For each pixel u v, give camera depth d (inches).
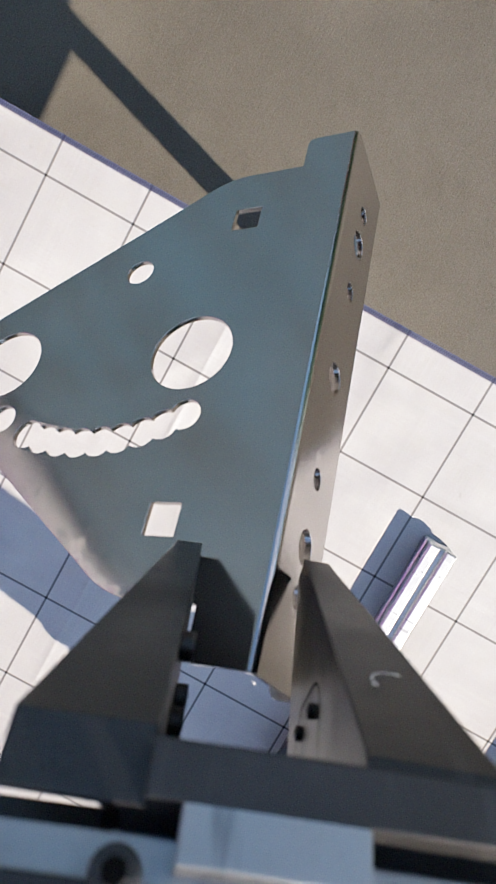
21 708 3.61
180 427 18.24
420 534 18.32
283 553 7.38
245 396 8.48
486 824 3.36
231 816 3.23
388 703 4.32
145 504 8.18
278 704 19.15
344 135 10.41
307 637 6.35
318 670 5.51
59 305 10.79
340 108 44.32
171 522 18.60
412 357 17.72
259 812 3.26
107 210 17.59
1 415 18.42
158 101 44.78
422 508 18.23
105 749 3.52
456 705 18.91
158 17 44.12
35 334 10.63
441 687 18.86
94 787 3.40
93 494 8.55
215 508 7.79
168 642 4.67
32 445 18.49
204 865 3.09
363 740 3.81
